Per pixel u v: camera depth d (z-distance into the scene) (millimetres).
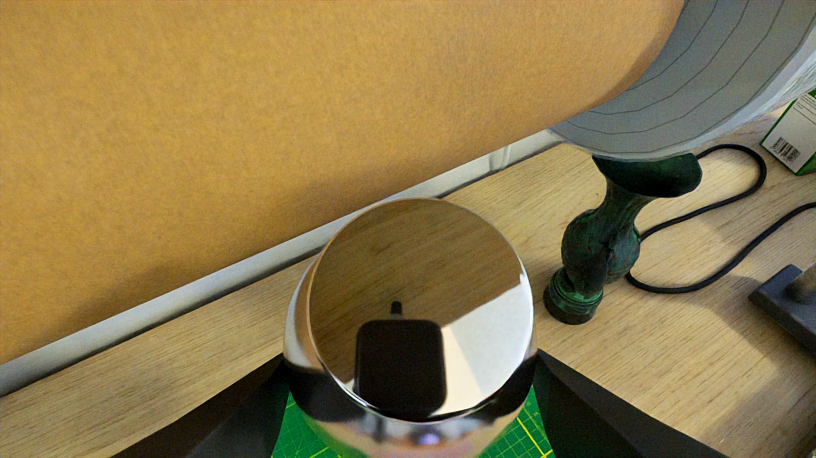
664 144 198
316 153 105
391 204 80
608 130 223
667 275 475
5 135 75
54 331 108
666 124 193
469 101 121
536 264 487
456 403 68
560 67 131
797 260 484
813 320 402
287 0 88
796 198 543
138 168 87
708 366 410
